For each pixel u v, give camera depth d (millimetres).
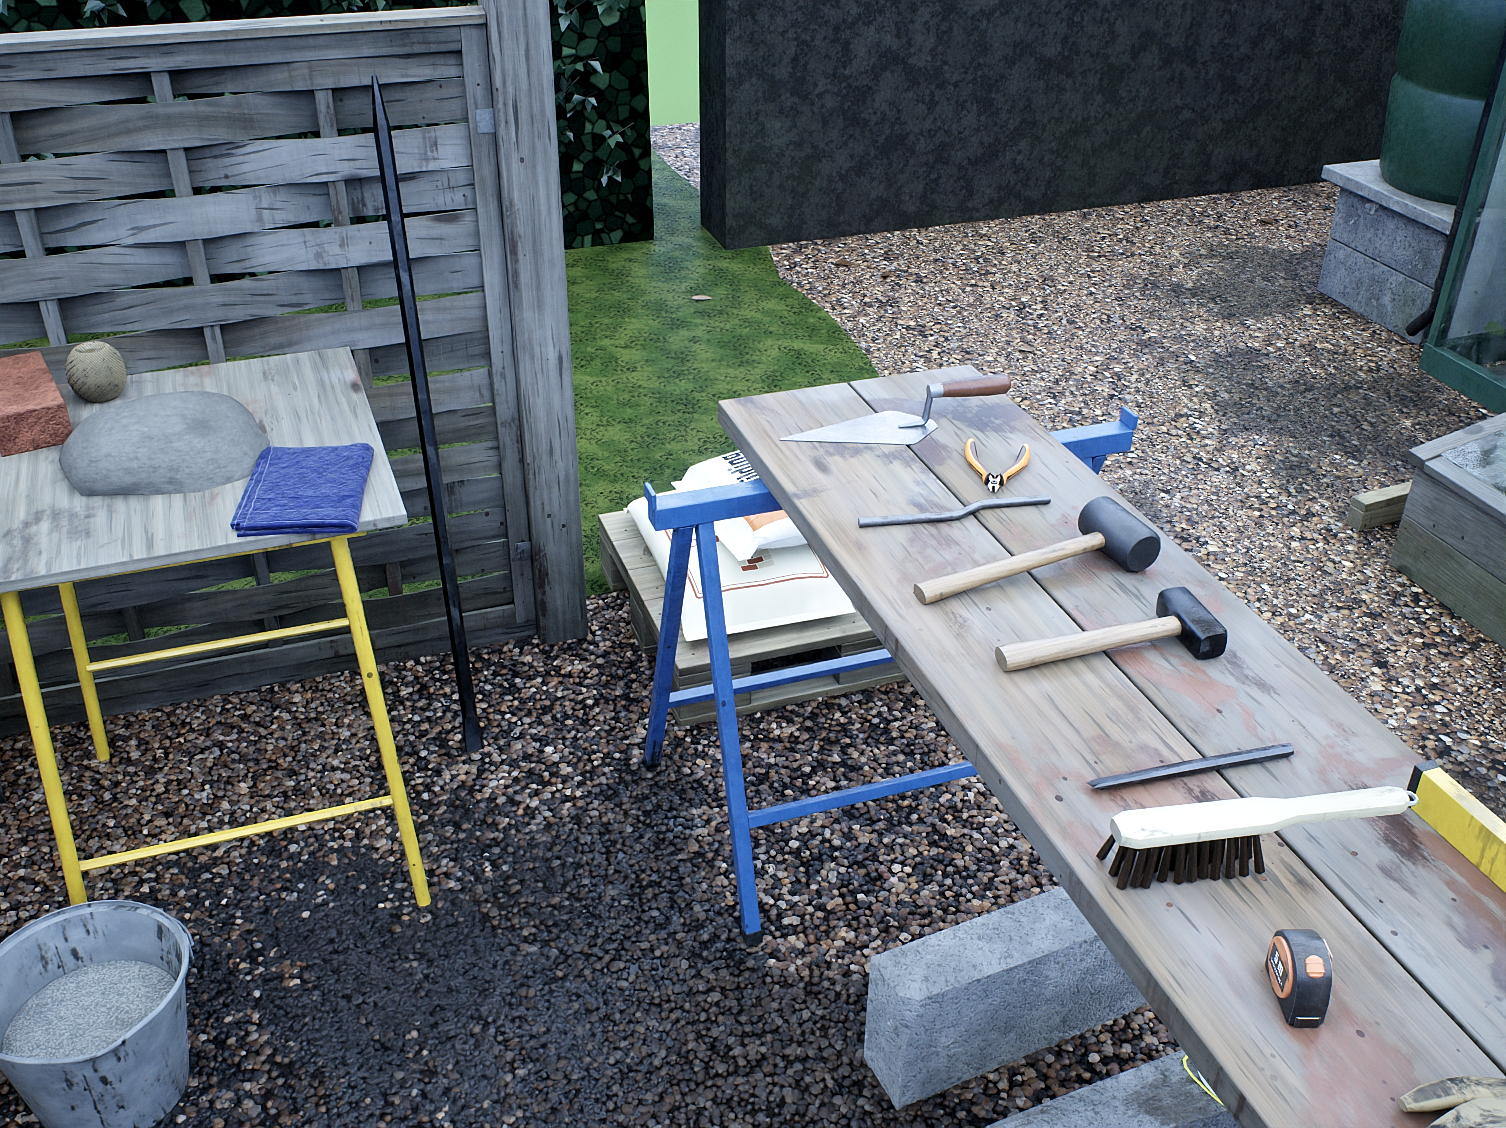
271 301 2495
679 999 2215
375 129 2356
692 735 2762
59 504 2005
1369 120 5634
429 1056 2122
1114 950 1383
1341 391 4087
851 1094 2077
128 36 2196
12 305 2371
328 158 2393
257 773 2648
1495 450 3206
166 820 2542
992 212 5271
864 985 2247
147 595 2679
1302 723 1635
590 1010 2203
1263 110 5444
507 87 2403
